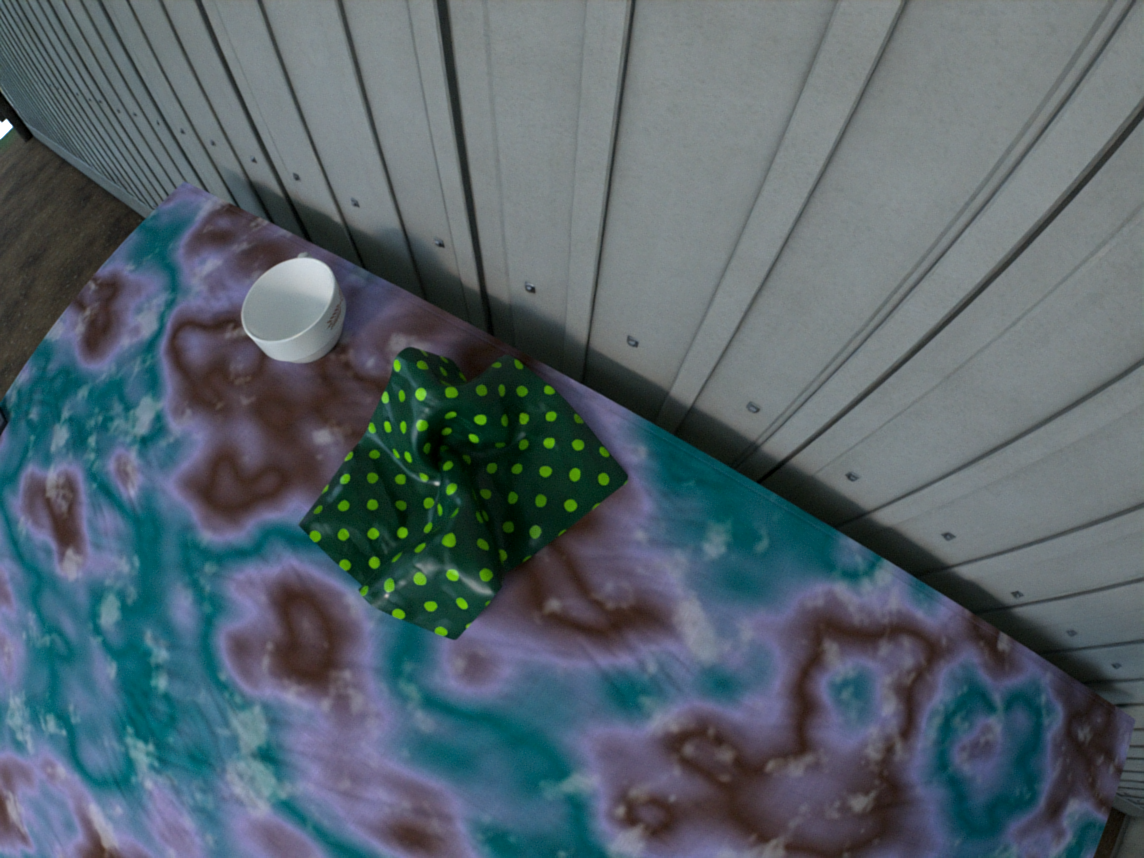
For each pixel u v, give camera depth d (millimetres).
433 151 478
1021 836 357
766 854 383
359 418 546
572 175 412
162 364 567
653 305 502
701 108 292
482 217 534
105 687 407
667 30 254
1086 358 235
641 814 403
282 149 629
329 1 338
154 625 443
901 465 459
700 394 584
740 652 465
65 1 498
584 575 492
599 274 509
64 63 772
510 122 393
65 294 1546
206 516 495
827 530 514
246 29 423
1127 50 95
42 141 2067
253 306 522
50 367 563
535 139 396
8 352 1434
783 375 470
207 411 544
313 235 838
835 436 493
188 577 467
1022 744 407
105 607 443
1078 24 108
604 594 485
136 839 340
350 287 615
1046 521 366
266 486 512
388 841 382
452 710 437
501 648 462
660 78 288
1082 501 316
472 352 582
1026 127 170
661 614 479
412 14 321
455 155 455
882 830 384
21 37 766
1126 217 156
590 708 443
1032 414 302
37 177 1934
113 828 339
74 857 309
